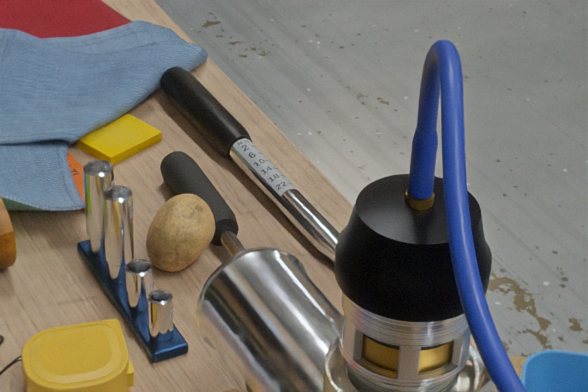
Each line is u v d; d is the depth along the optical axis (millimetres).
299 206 971
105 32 1186
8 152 1033
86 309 899
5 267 917
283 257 765
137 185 1018
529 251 2524
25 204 943
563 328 2348
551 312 2382
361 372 612
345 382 629
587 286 2446
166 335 863
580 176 2736
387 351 604
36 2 1235
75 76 1105
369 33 3192
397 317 581
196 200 924
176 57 1128
